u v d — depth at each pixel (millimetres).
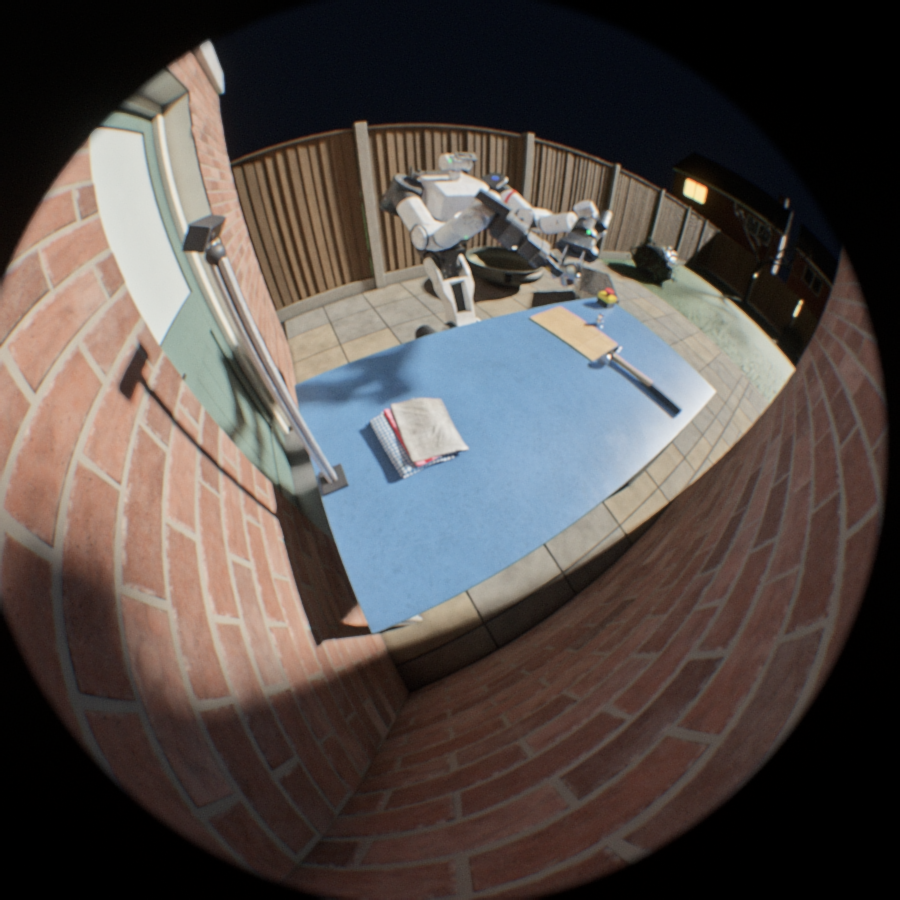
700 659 159
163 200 427
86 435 136
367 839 83
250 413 1235
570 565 1231
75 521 97
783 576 116
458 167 711
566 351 861
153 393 285
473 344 880
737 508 405
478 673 795
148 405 268
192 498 328
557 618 946
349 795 193
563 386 766
